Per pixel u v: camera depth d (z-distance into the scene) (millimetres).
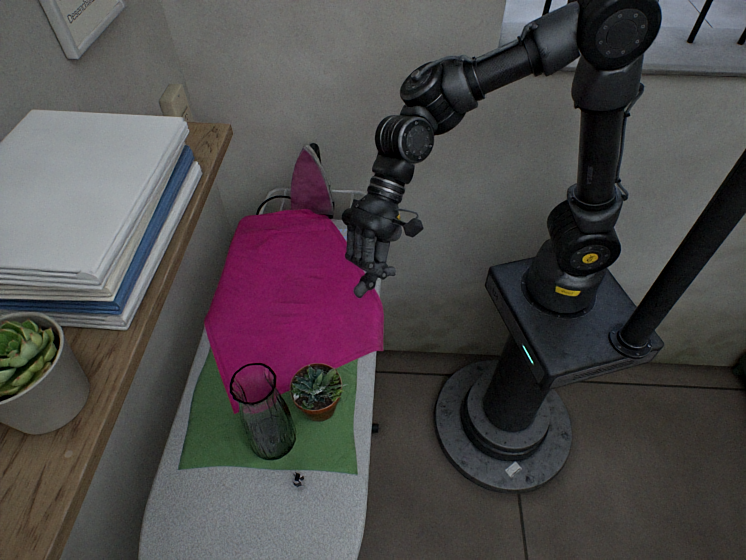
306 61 1102
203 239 1306
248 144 1280
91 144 583
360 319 1041
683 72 1064
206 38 1074
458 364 1972
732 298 1656
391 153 795
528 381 1395
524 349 1136
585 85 766
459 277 1643
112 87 863
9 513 407
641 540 1573
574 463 1726
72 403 447
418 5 1001
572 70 1073
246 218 1232
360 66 1105
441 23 1026
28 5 662
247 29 1055
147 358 1031
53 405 426
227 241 1495
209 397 925
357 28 1042
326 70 1116
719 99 1123
